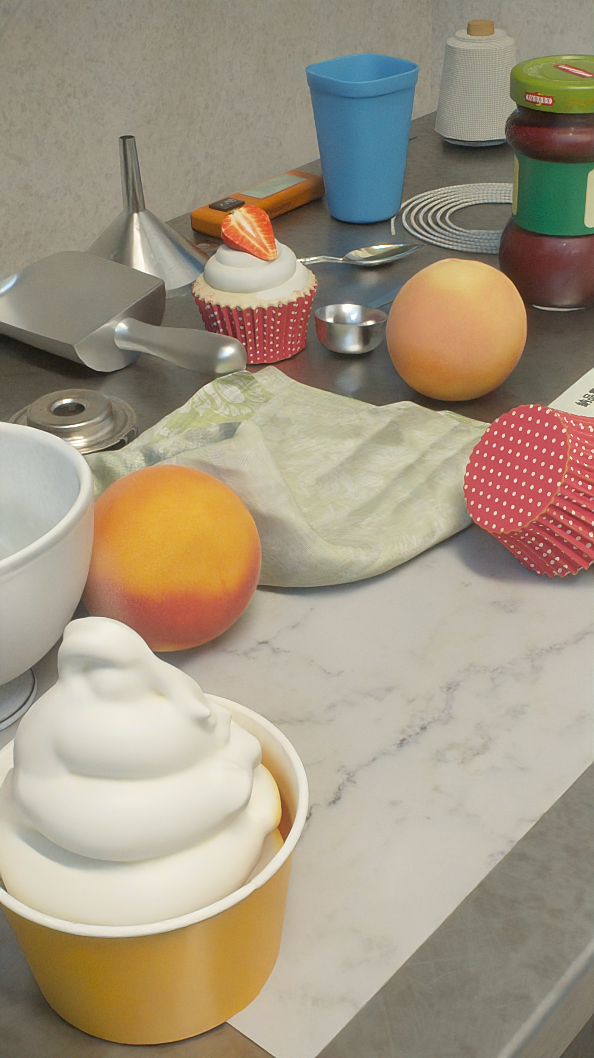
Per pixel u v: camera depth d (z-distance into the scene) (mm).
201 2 959
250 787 357
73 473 480
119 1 902
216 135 1016
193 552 485
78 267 790
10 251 902
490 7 1129
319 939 406
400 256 846
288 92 1061
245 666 518
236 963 368
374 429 655
